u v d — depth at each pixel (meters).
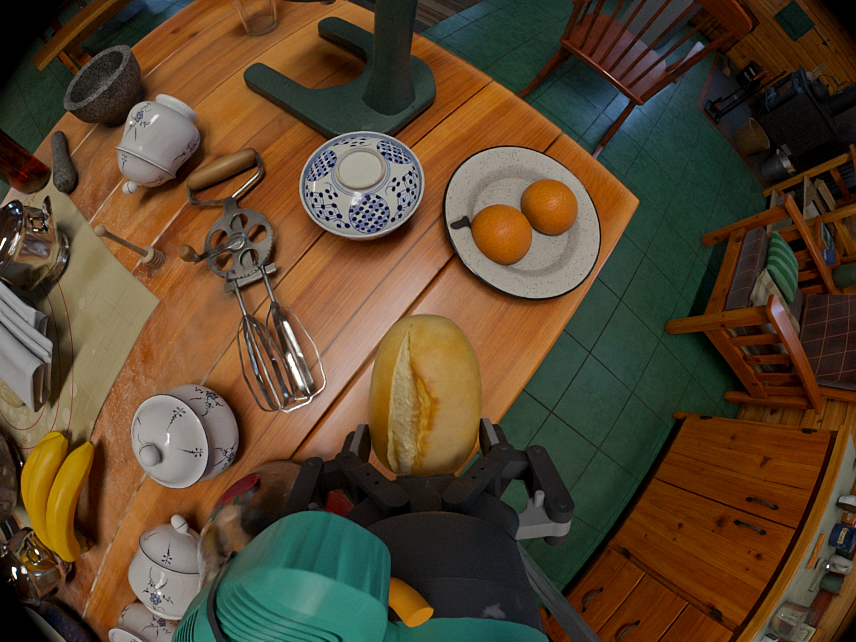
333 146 0.283
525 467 0.182
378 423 0.213
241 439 0.309
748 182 1.800
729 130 1.833
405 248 0.360
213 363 0.311
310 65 0.360
